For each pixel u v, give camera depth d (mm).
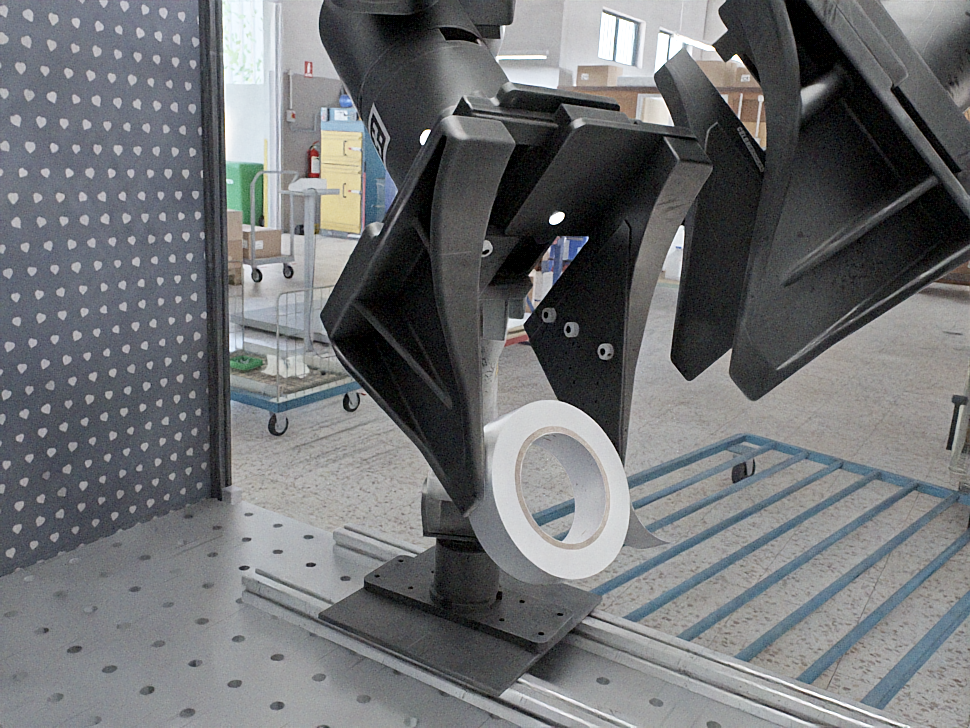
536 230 315
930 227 263
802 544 3000
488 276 327
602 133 284
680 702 769
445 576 807
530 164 296
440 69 311
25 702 725
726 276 336
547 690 725
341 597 853
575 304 336
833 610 2570
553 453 321
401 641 773
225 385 1107
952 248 254
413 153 307
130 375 1008
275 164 11304
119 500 1026
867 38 241
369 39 327
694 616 2493
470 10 380
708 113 334
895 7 274
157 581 927
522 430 296
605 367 324
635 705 761
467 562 796
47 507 951
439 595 817
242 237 7448
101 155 931
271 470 3407
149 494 1061
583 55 12660
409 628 794
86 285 943
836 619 2521
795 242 264
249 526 1067
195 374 1087
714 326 336
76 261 928
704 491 3426
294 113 11296
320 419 4053
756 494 3425
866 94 247
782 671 2250
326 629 832
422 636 782
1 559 918
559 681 789
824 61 253
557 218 313
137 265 991
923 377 5488
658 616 2482
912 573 2833
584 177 300
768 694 744
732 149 334
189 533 1040
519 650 768
